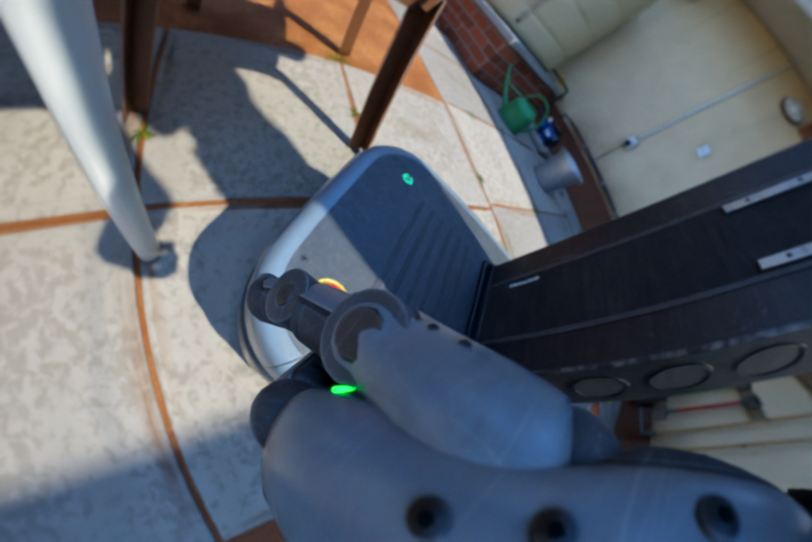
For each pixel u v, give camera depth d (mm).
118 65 318
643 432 1345
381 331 53
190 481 286
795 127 728
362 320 56
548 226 1545
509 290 386
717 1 815
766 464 575
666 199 241
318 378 63
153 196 359
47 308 210
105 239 292
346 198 322
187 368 341
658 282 207
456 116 1191
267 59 588
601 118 1885
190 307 370
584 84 1901
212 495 296
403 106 925
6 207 175
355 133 645
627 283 237
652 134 1593
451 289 395
